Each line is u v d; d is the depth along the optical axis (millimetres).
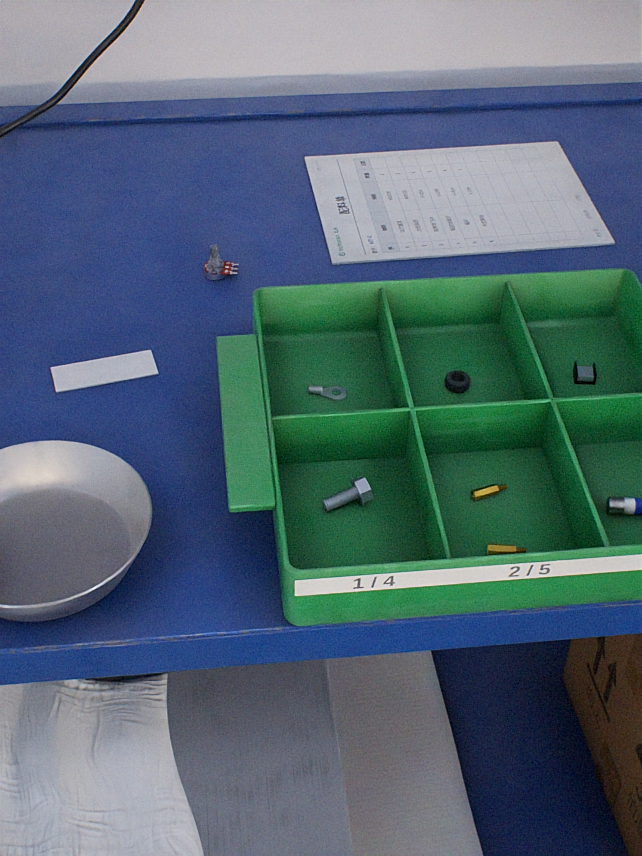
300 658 654
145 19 1055
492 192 946
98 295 844
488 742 1257
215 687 784
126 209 924
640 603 655
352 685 1280
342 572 607
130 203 930
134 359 791
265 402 698
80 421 749
